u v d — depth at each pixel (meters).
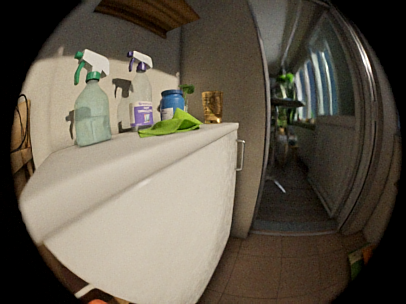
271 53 2.116
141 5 0.157
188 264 0.172
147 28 0.301
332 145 0.813
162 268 0.103
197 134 0.170
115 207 0.065
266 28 1.205
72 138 0.186
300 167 1.866
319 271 0.235
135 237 0.078
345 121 0.552
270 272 0.418
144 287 0.066
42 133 0.085
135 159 0.079
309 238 0.555
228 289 0.364
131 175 0.076
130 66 0.239
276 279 0.351
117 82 0.294
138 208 0.086
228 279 0.436
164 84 0.514
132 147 0.099
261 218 0.932
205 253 0.263
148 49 0.365
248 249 0.646
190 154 0.166
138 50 0.323
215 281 0.430
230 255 0.619
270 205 1.081
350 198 0.439
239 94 0.523
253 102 0.508
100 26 0.120
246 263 0.535
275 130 1.328
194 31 0.486
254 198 0.633
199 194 0.199
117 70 0.277
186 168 0.156
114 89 0.292
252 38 0.397
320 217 0.705
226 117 0.580
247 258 0.573
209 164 0.232
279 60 2.318
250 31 0.383
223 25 0.417
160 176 0.112
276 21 0.919
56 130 0.132
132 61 0.238
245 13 0.337
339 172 0.655
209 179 0.238
